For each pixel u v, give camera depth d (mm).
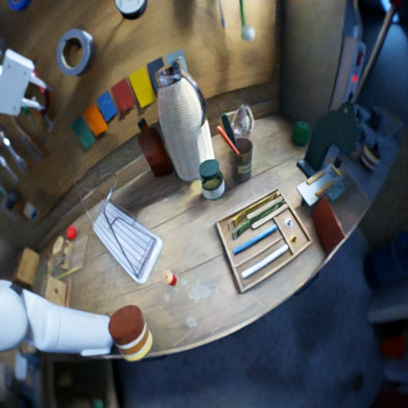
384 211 509
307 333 659
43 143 288
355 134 166
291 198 344
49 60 153
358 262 710
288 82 452
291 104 498
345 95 232
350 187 289
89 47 181
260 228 323
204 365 758
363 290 575
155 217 436
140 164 561
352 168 318
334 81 244
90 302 321
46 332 99
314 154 324
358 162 319
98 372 609
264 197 357
